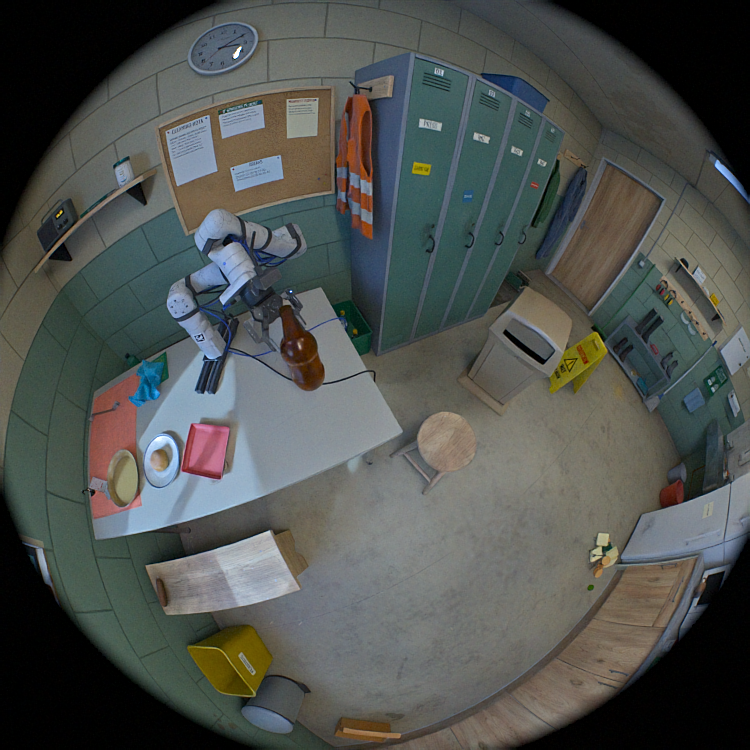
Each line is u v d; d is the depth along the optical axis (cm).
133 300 81.0
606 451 142.9
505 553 104.8
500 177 88.4
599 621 44.3
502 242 134.8
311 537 107.1
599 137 103.7
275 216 101.4
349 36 29.5
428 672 56.3
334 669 56.0
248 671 31.5
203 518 100.3
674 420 143.7
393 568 100.8
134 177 36.1
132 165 33.7
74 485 29.3
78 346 53.5
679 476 99.5
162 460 52.9
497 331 120.1
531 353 153.3
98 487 37.4
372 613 83.6
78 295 49.1
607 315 221.6
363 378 82.4
